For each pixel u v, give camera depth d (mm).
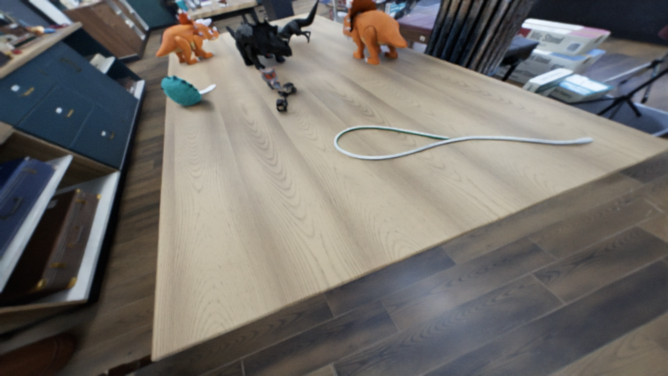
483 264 920
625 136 334
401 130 407
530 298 822
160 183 1541
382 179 342
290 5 3577
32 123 1168
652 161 1138
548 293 825
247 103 571
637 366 673
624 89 1549
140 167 1698
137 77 2707
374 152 384
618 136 336
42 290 910
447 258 955
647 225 936
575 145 335
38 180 1094
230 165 413
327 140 424
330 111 492
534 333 755
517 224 1013
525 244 951
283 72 676
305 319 874
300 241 290
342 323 848
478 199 296
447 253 969
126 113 1998
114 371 619
